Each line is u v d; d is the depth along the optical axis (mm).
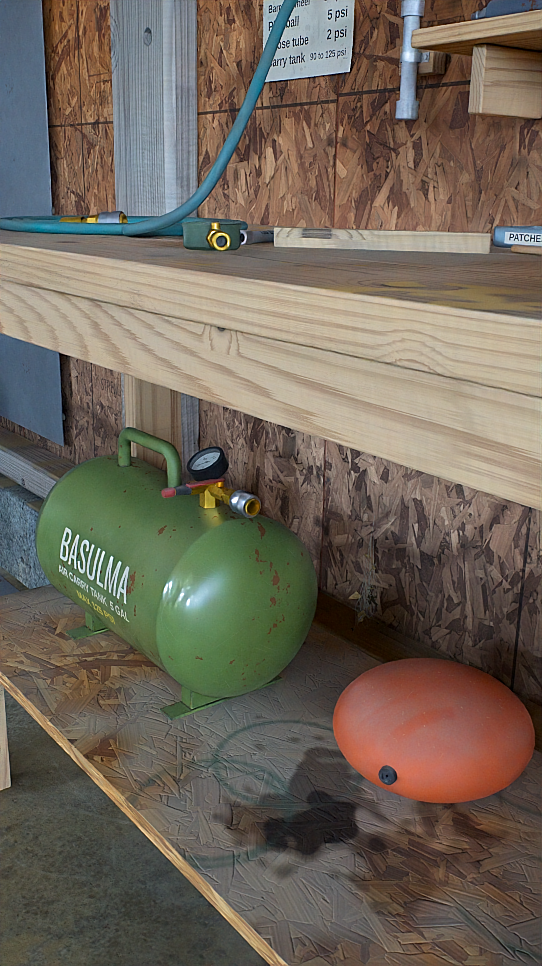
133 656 1298
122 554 1144
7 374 2469
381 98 1301
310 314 597
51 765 1642
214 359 714
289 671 1265
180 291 714
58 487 1309
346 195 1389
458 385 525
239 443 1720
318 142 1417
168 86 1610
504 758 945
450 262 816
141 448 1569
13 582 2390
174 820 964
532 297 557
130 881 1372
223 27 1552
